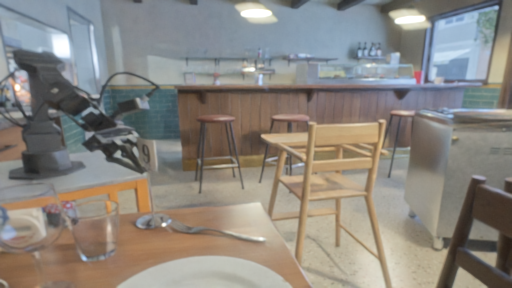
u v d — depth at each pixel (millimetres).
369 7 5402
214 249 536
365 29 5489
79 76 4257
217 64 5152
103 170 988
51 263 494
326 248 1744
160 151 4333
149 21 4790
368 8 5403
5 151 1386
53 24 2939
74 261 500
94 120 615
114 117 605
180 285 425
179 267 456
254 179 3032
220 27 5014
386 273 1297
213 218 662
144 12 4745
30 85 854
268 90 3247
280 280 421
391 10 5270
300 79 3353
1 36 2092
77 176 923
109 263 494
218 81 5225
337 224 1674
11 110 1854
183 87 2892
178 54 4994
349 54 5548
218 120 2569
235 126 3299
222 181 2975
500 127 1449
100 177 913
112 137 594
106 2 4612
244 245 549
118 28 4731
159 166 3535
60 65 784
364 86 3242
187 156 3280
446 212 1615
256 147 3404
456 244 651
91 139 551
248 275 437
